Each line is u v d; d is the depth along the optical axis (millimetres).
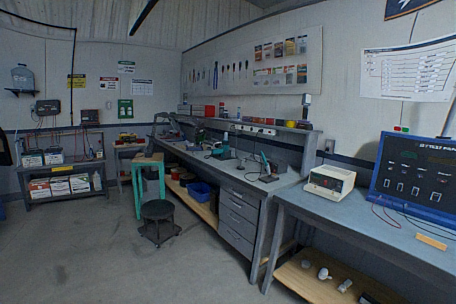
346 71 1245
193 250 1770
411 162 817
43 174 2293
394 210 852
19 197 2110
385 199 934
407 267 569
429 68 825
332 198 1012
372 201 965
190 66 3085
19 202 2062
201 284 1360
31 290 1058
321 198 1055
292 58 1585
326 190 1084
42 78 2066
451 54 773
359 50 1132
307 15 1410
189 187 2491
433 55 811
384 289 1006
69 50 2210
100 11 2328
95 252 1521
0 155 1884
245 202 1388
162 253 1682
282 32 1652
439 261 514
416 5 844
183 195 2527
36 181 2045
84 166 2331
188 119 2265
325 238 1479
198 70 2886
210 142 2545
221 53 2392
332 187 1037
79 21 2187
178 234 1954
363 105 1180
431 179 746
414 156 802
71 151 2540
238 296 1254
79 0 2109
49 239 1523
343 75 1270
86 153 2696
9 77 1850
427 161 755
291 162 1740
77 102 2472
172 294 1230
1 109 1860
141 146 2833
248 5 4023
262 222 1238
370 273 1136
